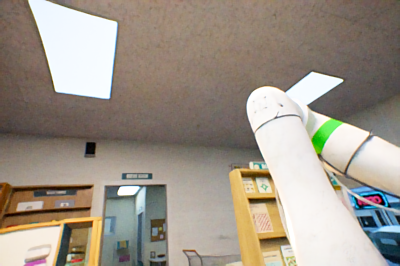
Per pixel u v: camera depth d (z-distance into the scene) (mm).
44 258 1404
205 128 3874
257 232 2029
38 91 2584
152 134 3901
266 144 485
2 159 3253
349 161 529
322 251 364
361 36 2289
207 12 1857
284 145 457
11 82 2430
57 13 1762
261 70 2596
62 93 2629
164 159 4156
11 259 1454
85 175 3548
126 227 8587
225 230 4073
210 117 3521
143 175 3887
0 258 1445
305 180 421
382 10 2066
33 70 2289
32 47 2042
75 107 2937
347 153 533
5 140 3352
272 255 1951
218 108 3288
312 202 401
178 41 2100
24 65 2225
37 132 3458
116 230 8423
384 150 505
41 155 3432
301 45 2303
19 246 1481
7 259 1450
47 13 1761
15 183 3193
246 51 2297
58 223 1569
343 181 4036
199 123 3679
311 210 396
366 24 2166
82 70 2323
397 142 3342
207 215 4052
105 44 2049
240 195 2119
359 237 369
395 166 486
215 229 4008
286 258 1994
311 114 583
